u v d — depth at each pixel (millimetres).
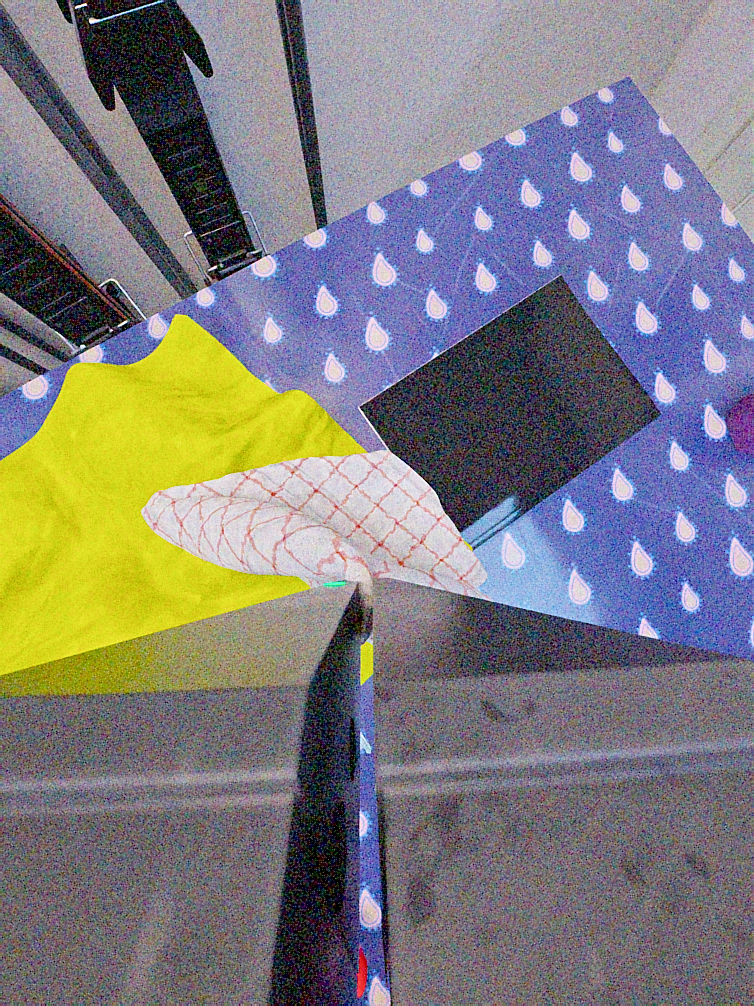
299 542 128
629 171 338
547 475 300
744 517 308
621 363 312
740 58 748
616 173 337
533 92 737
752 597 302
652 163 340
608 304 323
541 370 308
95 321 457
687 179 339
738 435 308
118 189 474
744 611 300
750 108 759
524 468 299
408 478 289
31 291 393
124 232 591
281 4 392
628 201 334
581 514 303
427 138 714
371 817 274
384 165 722
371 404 300
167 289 726
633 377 311
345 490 281
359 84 568
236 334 308
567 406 306
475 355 308
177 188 430
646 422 309
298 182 665
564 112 342
